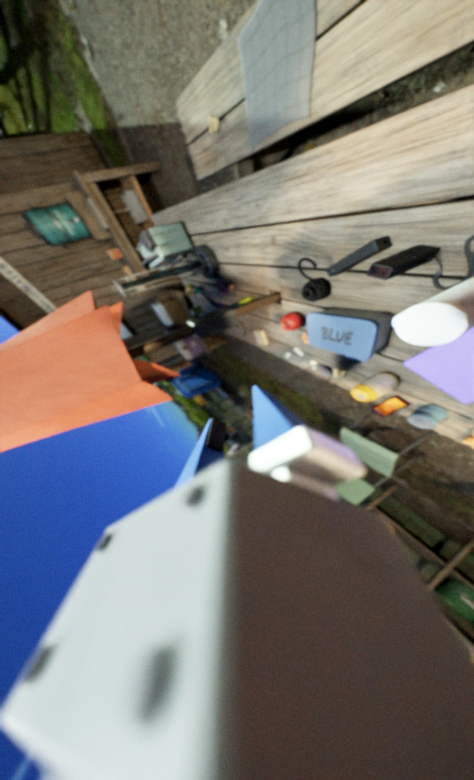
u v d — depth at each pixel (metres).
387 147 0.318
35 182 2.429
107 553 0.061
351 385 0.756
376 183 0.353
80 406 0.559
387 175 0.337
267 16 0.520
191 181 1.677
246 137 0.749
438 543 2.249
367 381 0.578
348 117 0.804
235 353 3.682
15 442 0.534
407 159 0.311
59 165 2.432
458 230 0.319
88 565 0.065
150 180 2.109
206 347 3.442
